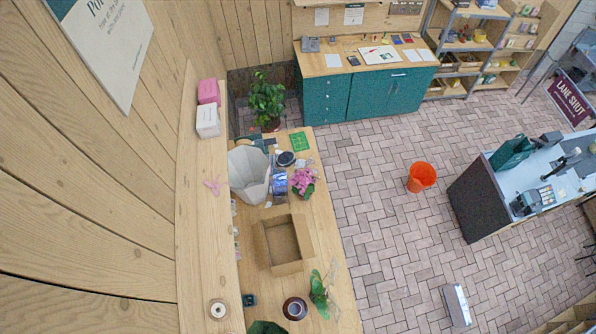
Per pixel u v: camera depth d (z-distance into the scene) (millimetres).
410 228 2699
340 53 2662
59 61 435
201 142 1390
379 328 2234
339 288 1615
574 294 2183
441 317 2243
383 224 2731
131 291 584
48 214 375
